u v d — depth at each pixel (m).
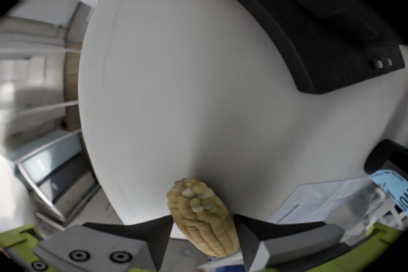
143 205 0.127
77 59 0.830
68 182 0.879
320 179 0.096
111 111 0.082
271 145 0.084
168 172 0.100
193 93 0.074
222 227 0.078
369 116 0.065
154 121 0.083
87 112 0.084
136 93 0.076
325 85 0.050
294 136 0.080
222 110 0.077
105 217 0.934
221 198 0.111
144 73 0.070
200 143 0.087
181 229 0.080
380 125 0.065
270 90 0.069
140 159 0.097
